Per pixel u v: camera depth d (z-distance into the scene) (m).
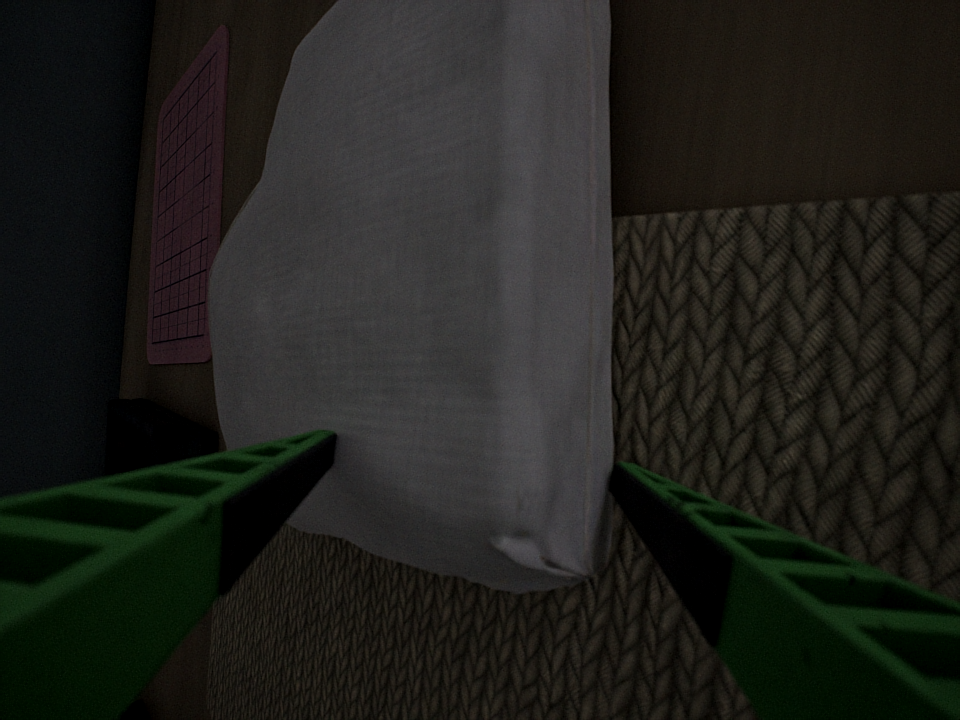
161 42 0.440
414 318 0.087
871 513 0.080
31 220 0.418
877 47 0.085
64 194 0.435
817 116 0.091
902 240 0.079
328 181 0.106
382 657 0.168
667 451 0.104
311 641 0.201
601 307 0.097
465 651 0.141
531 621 0.126
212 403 0.302
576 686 0.116
